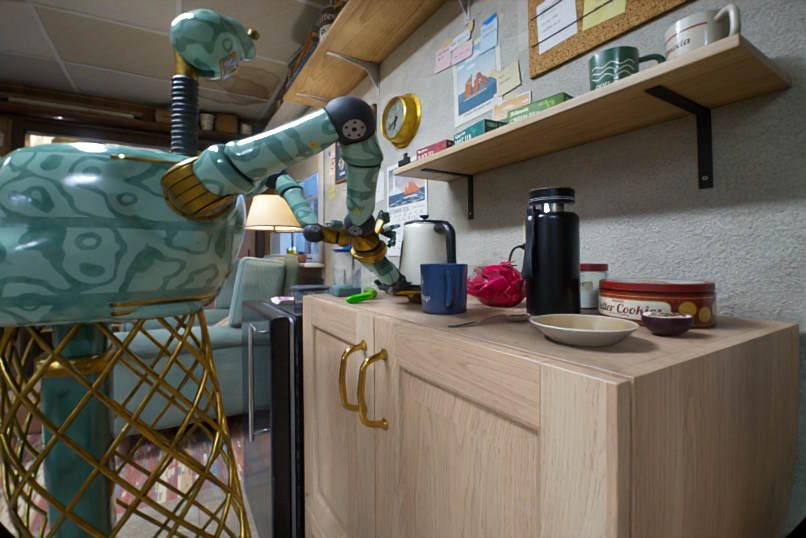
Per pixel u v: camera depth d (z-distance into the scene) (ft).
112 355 1.920
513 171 3.181
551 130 2.327
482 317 1.918
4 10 5.499
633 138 2.333
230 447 2.154
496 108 3.333
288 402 3.142
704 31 1.632
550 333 1.303
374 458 2.020
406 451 1.785
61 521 1.583
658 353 1.165
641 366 1.028
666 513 1.016
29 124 8.118
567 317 1.520
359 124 1.597
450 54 3.891
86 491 1.794
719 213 1.956
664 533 1.011
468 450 1.375
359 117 1.582
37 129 8.188
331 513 2.645
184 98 2.153
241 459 5.223
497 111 3.324
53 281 1.586
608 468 0.922
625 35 2.367
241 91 8.676
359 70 5.418
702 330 1.522
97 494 1.828
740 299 1.880
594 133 2.379
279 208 5.751
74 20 5.941
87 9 5.684
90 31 6.258
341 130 1.599
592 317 1.490
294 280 6.464
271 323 3.091
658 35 2.201
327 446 2.655
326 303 2.655
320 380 2.777
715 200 1.971
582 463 0.982
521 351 1.246
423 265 2.086
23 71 7.527
